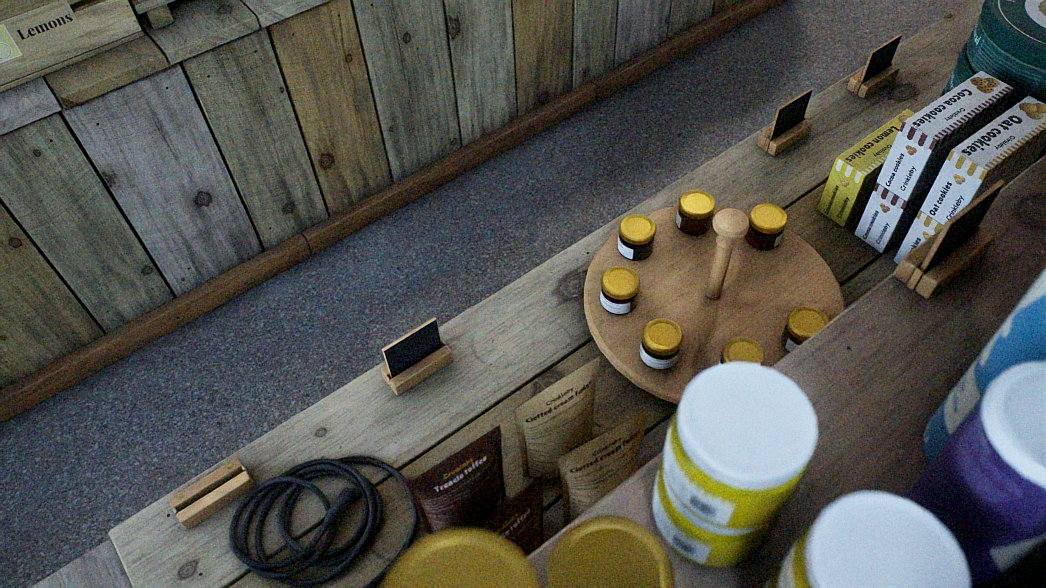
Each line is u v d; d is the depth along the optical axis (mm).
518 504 680
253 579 786
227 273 1810
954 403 503
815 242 1033
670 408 888
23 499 1548
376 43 1685
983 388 467
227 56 1491
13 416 1661
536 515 709
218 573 791
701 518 448
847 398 575
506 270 1866
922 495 444
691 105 2216
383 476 850
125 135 1465
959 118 888
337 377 1697
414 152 1961
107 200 1524
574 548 415
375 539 807
